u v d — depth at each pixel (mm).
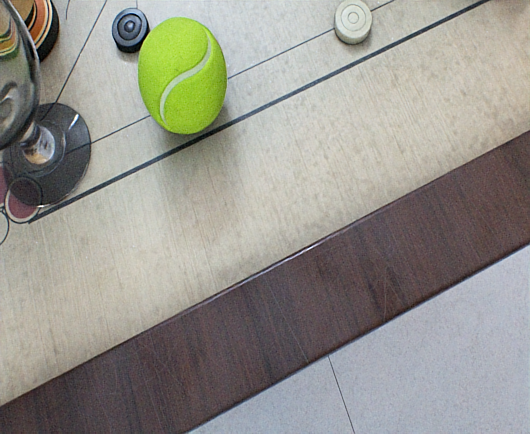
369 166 341
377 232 306
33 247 332
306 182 339
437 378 908
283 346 288
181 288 321
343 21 365
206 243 329
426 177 337
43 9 367
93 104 361
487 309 939
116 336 314
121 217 336
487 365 911
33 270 327
